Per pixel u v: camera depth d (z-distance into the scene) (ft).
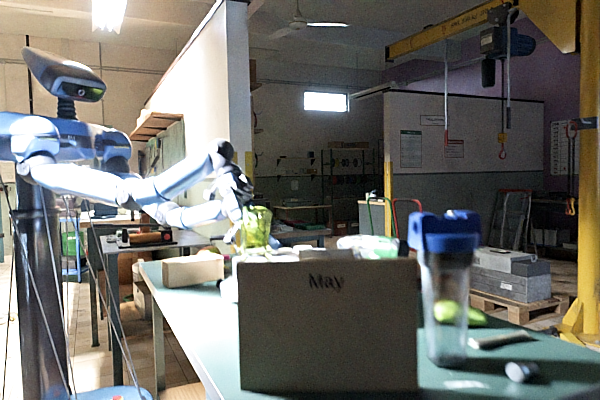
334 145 27.923
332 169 29.214
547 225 19.811
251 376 2.607
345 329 2.571
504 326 3.597
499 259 12.075
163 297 4.713
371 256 3.627
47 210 5.433
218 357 3.110
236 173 3.911
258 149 26.899
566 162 19.039
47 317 5.444
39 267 5.347
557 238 19.612
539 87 20.062
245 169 7.739
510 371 2.668
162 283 5.310
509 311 11.254
